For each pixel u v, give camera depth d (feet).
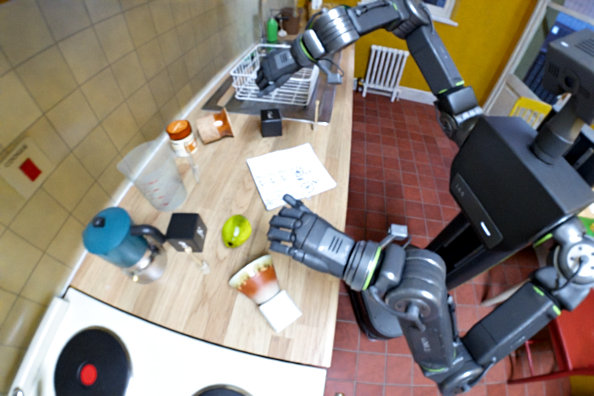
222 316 1.350
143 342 1.180
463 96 1.658
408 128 7.796
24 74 0.856
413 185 6.133
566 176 1.126
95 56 1.303
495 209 1.438
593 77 0.659
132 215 1.755
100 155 1.561
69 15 1.005
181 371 1.111
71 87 1.187
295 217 1.015
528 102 4.236
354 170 6.353
